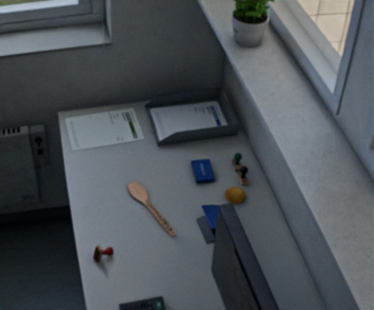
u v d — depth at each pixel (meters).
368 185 1.480
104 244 2.043
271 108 1.690
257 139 2.370
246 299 1.533
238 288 1.591
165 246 2.050
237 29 1.881
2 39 2.460
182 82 2.702
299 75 1.818
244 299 1.551
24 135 2.574
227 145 2.444
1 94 2.504
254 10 1.838
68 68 2.504
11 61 2.408
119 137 2.449
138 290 1.911
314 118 1.667
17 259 2.876
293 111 1.685
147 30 2.474
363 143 1.513
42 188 2.931
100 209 2.160
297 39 1.856
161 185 2.262
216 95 2.651
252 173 2.331
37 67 2.461
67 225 3.056
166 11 2.433
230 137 2.481
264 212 2.184
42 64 2.457
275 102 1.712
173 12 2.444
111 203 2.184
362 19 1.434
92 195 2.208
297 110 1.690
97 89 2.614
